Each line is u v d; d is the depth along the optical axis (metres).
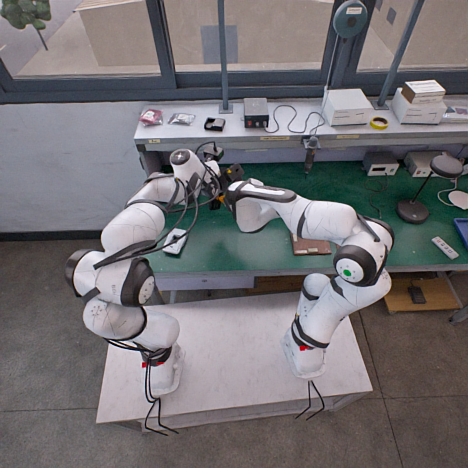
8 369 1.798
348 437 1.585
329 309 0.909
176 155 0.972
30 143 1.685
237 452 1.547
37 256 2.294
